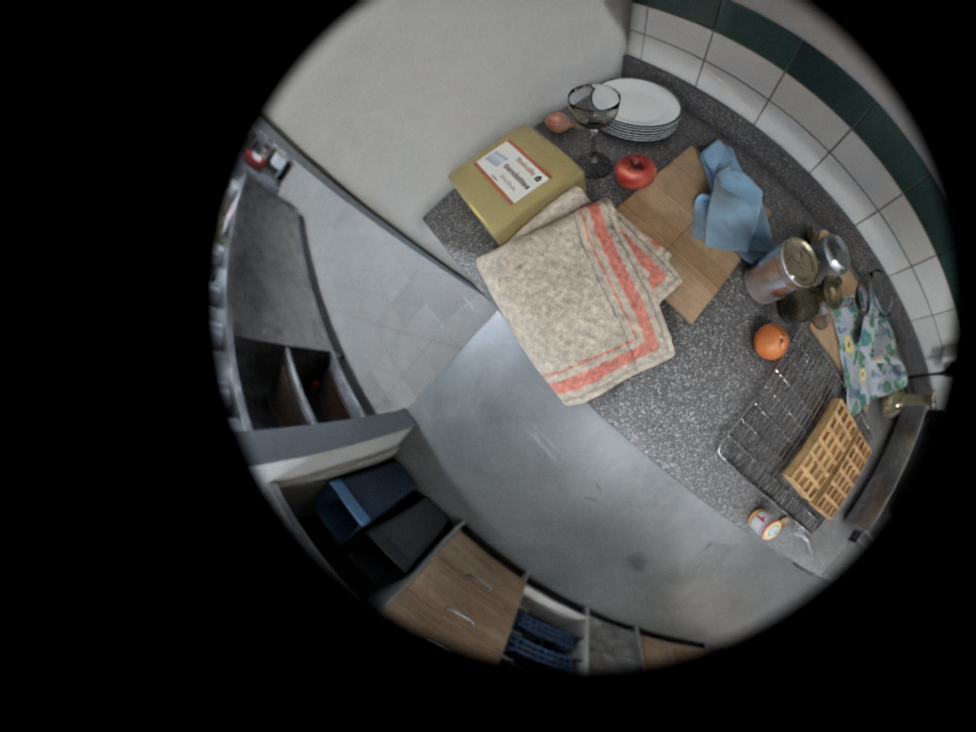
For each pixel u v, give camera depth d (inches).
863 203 11.44
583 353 13.39
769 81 11.17
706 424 13.52
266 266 33.14
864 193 10.87
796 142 13.35
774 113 13.01
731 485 12.46
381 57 6.28
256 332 23.43
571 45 13.69
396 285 54.24
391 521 28.49
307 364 39.00
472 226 16.62
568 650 19.87
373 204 12.72
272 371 28.64
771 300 14.04
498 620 20.31
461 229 16.60
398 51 6.70
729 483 12.51
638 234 15.32
